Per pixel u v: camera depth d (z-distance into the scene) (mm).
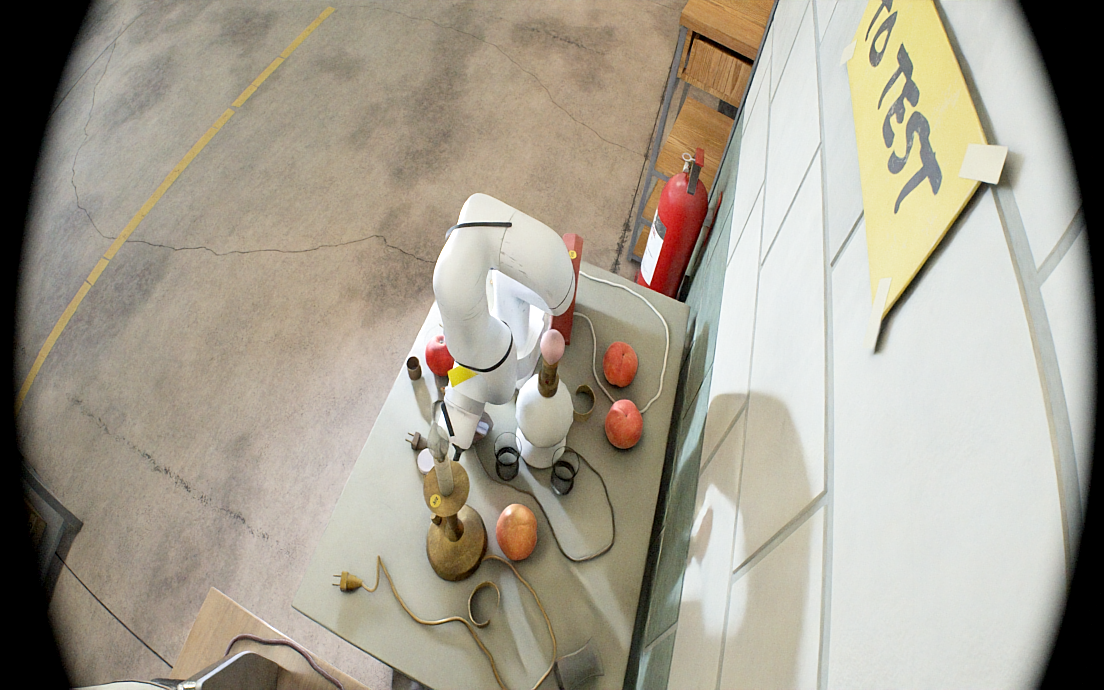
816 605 350
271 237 2281
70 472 1658
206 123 2617
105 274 2088
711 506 702
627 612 926
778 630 399
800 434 461
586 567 956
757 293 755
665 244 1444
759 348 665
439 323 1151
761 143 992
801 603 373
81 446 1712
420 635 870
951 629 213
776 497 480
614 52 3316
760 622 439
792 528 432
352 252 2288
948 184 292
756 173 973
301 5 3262
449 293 688
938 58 331
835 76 600
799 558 398
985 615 193
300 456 1821
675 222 1379
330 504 1755
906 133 365
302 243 2283
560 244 730
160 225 2252
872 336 354
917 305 314
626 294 1279
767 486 511
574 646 889
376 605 883
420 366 1093
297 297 2142
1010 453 203
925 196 319
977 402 235
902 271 331
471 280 694
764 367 623
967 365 249
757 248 816
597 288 1278
